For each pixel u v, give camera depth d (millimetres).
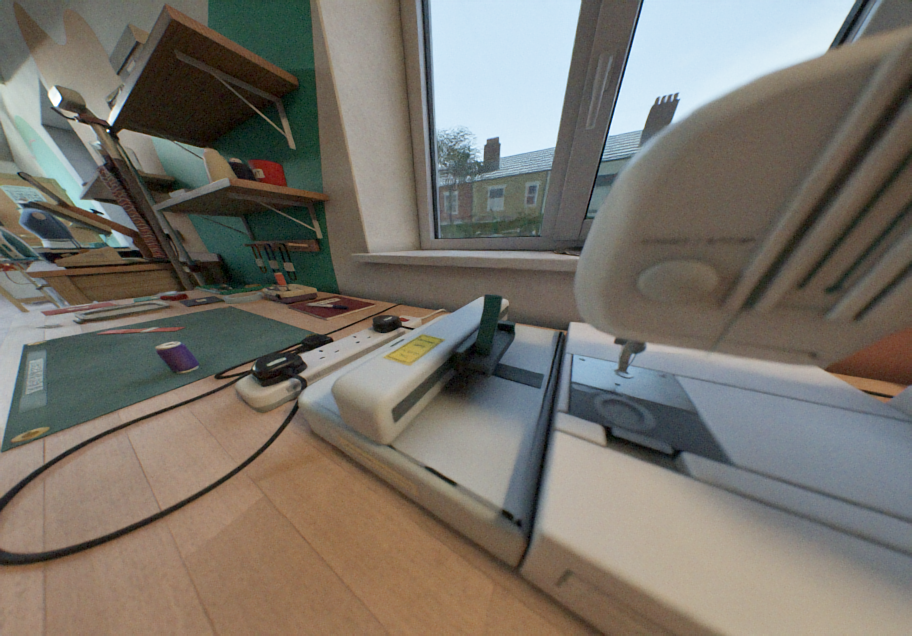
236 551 130
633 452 124
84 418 231
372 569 122
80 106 670
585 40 431
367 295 737
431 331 207
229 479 171
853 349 70
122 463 184
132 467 181
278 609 110
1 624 106
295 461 184
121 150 799
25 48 1234
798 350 73
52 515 149
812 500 93
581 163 498
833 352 71
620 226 83
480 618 106
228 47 404
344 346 329
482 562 124
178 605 111
